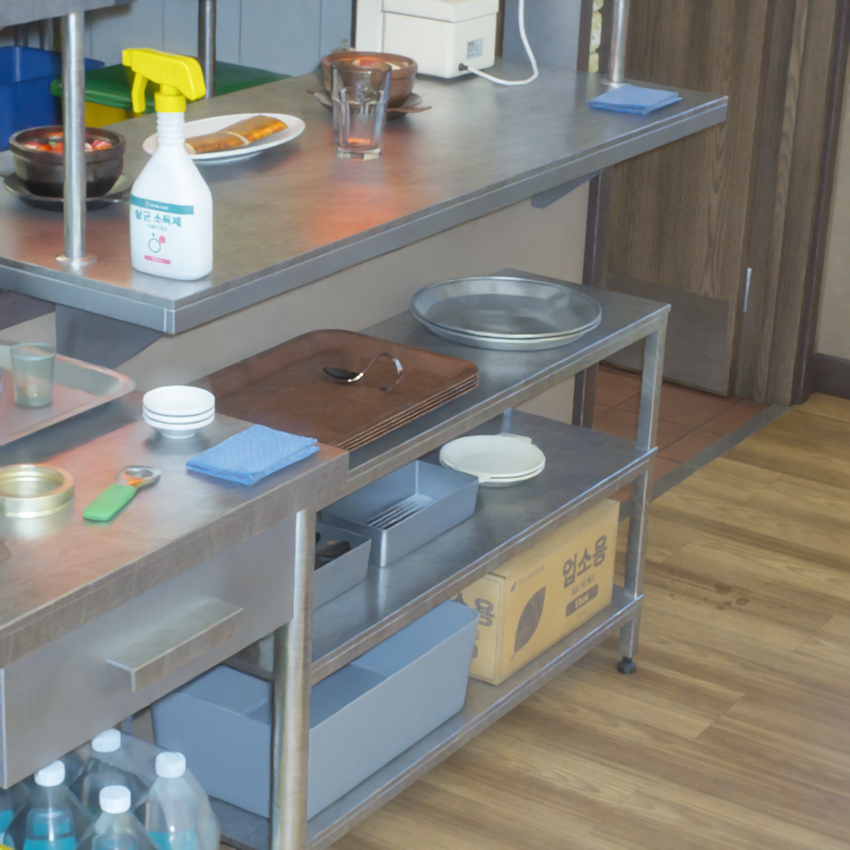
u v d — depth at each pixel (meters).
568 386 3.901
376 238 2.677
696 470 4.467
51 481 2.085
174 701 2.890
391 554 3.012
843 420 4.785
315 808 2.877
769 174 4.708
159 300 2.371
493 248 3.550
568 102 3.365
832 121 4.628
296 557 2.211
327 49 5.434
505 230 3.570
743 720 3.481
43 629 1.848
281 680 2.266
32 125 5.384
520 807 3.201
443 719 3.131
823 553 4.109
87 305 2.432
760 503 4.322
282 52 5.512
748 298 4.817
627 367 5.004
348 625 2.839
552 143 3.110
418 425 2.859
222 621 2.037
